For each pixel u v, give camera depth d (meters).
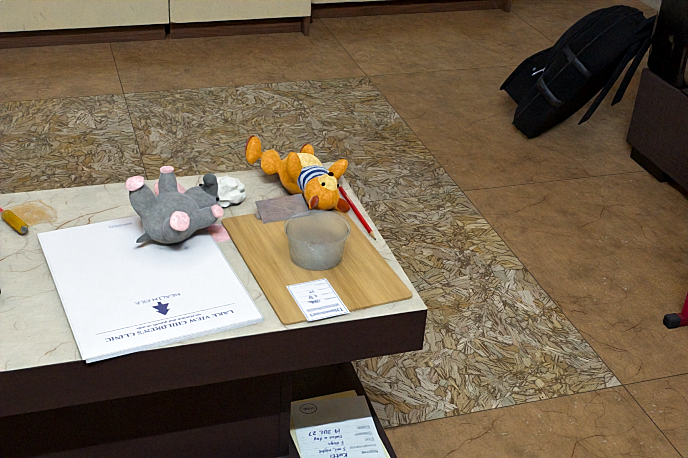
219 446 1.484
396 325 1.337
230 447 1.492
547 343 1.984
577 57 2.566
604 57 2.530
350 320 1.308
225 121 2.818
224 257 1.409
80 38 3.272
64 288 1.321
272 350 1.293
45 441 1.376
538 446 1.723
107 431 1.401
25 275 1.356
